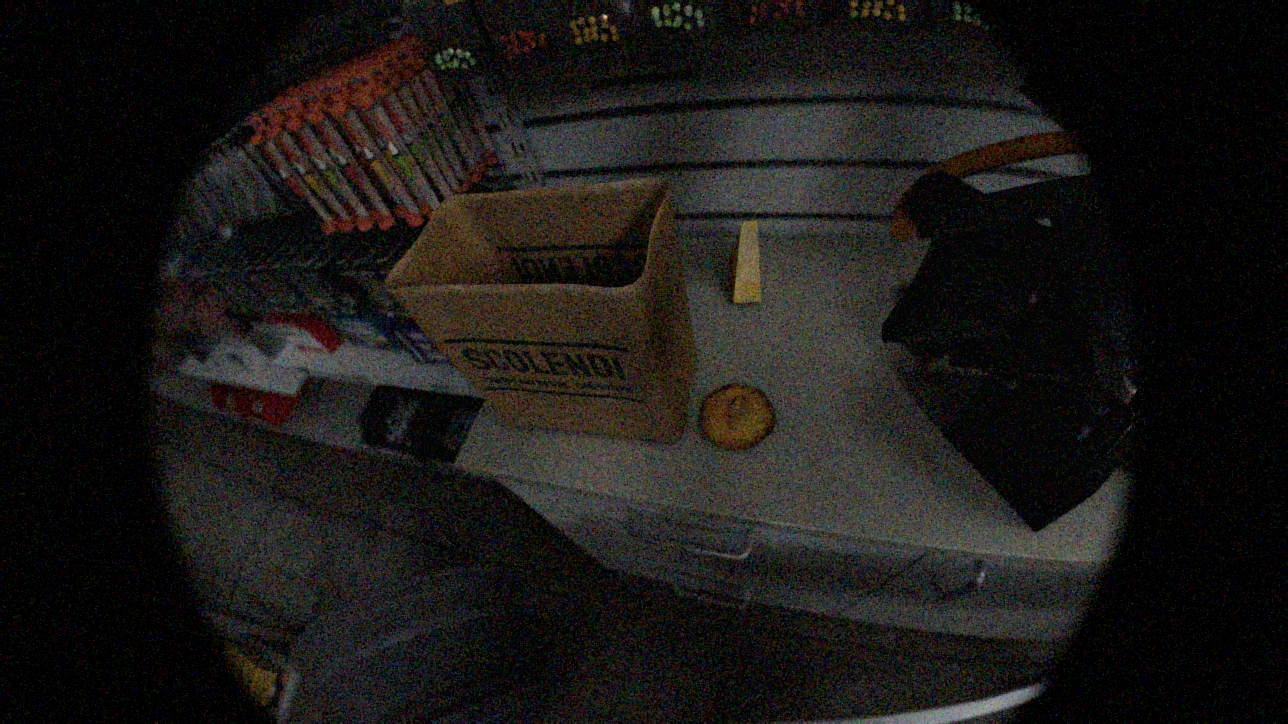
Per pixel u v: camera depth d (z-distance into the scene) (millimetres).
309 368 1109
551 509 749
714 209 697
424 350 970
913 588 643
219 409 1811
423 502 1555
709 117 575
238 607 1442
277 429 1718
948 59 433
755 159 609
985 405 392
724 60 509
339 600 1397
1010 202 121
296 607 1408
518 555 1378
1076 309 147
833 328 580
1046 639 851
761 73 511
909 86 473
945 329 168
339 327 1061
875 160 562
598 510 675
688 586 1113
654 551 835
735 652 1112
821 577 703
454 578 909
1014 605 622
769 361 571
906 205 145
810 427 508
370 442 1497
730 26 352
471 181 656
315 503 1648
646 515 631
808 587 793
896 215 145
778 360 569
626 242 461
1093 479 307
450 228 472
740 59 503
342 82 458
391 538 1497
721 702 1052
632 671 1133
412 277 424
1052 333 186
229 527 1667
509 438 584
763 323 608
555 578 1315
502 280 557
